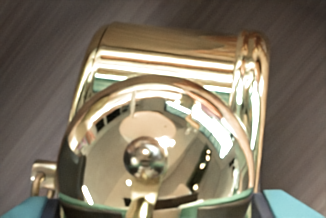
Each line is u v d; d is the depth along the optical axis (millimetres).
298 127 190
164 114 113
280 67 186
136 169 104
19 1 186
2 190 200
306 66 186
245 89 133
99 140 113
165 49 139
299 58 185
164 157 105
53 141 196
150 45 140
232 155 115
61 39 188
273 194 123
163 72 136
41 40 189
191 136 113
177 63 137
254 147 130
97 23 186
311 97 188
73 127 117
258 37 142
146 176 105
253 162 119
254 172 120
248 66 135
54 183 149
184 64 137
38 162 149
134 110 114
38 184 145
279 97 188
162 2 184
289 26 183
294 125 190
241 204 116
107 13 186
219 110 116
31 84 192
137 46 139
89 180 113
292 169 193
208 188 113
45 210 118
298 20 183
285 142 191
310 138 191
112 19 186
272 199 120
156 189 110
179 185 112
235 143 115
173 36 143
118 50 138
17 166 198
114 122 113
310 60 185
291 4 182
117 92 116
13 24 188
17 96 193
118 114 114
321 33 183
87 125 115
